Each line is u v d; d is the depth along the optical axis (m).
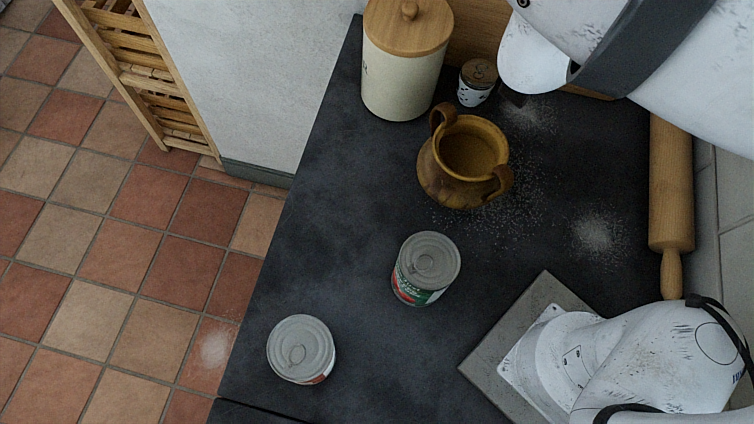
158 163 1.750
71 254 1.601
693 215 0.658
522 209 0.711
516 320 0.633
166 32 1.071
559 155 0.751
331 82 0.802
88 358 1.468
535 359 0.541
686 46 0.139
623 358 0.366
